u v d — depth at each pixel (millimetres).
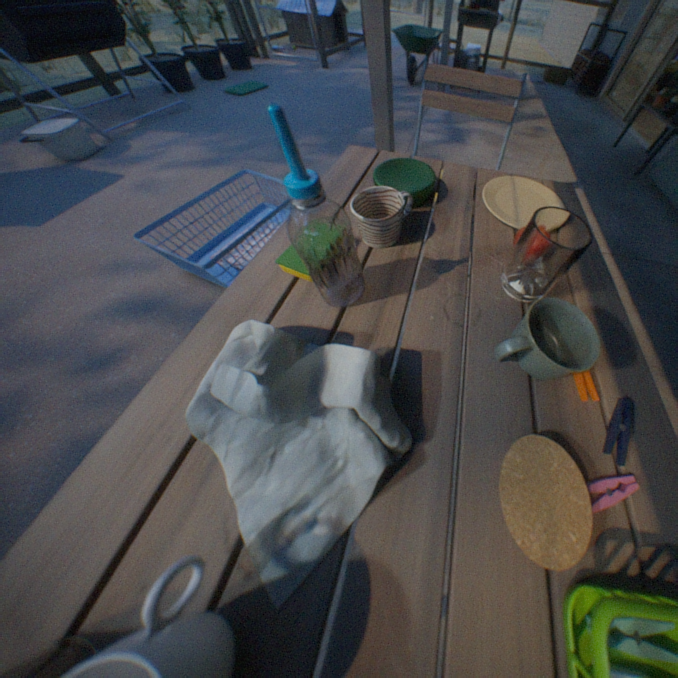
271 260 384
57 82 2347
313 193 213
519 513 207
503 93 937
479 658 169
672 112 2041
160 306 991
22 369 791
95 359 839
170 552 186
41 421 711
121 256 1124
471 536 211
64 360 824
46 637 152
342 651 165
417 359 308
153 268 1102
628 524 225
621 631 177
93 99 2180
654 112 2121
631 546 215
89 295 986
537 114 3084
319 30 3149
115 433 229
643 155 2578
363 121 2397
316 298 350
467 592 190
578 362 270
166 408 247
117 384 799
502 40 7412
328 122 2302
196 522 198
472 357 317
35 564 172
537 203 552
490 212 525
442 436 258
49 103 2051
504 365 314
